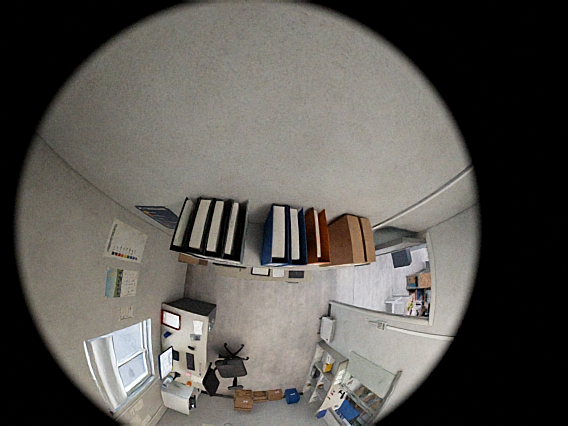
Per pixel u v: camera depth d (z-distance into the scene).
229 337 1.771
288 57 0.074
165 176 0.435
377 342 0.574
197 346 1.136
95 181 0.389
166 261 1.557
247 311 1.987
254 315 1.958
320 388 0.796
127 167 0.349
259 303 2.047
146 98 0.129
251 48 0.065
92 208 0.446
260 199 0.564
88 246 0.419
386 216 0.471
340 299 2.002
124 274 0.781
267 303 2.047
